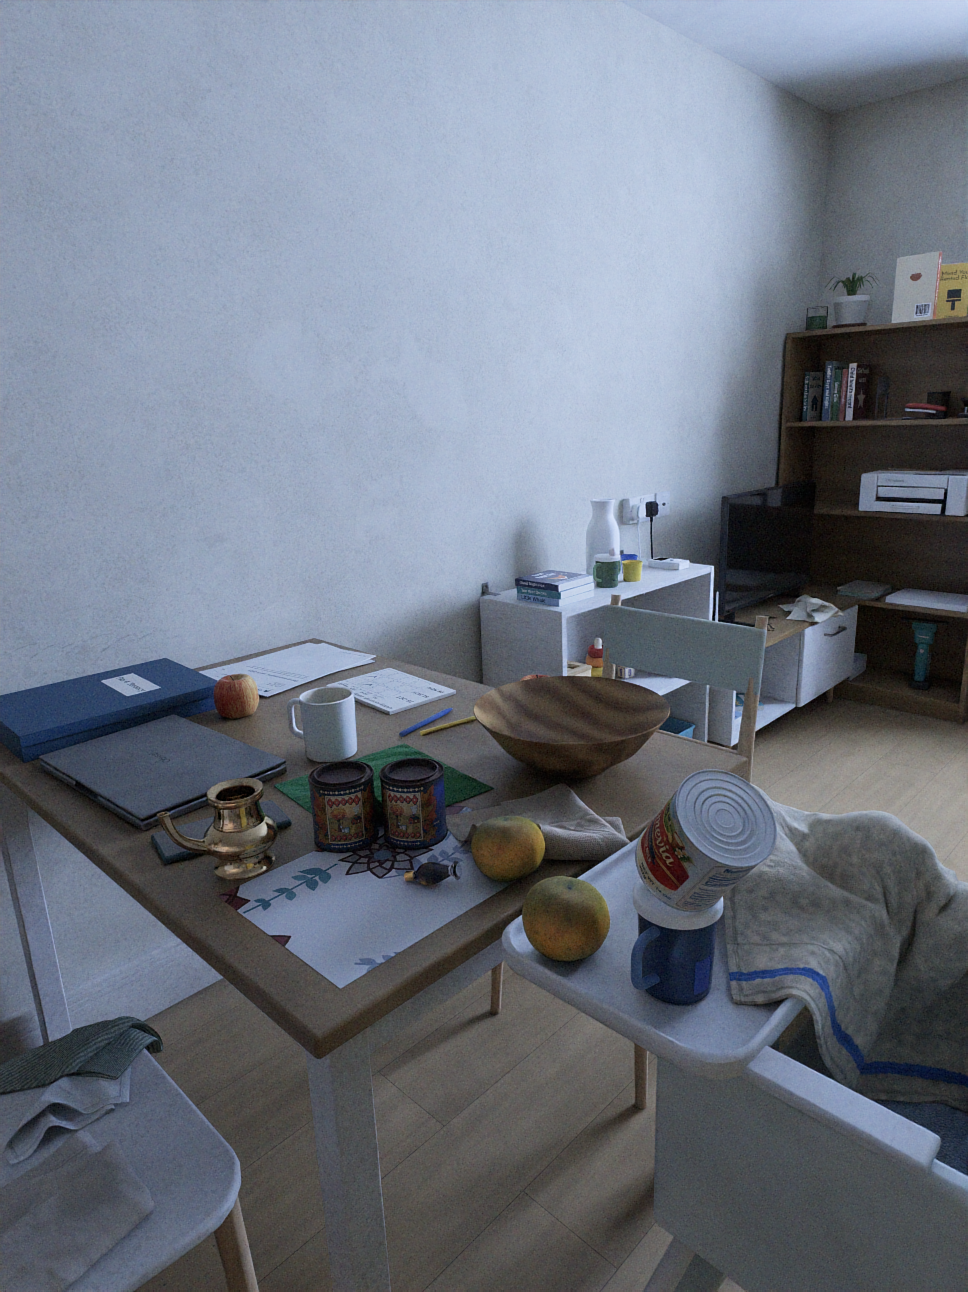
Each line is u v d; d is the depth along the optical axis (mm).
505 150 2136
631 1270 1226
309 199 1764
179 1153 920
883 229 3305
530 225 2244
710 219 2856
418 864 944
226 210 1639
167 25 1506
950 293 3059
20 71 1357
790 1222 628
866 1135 559
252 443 1761
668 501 2938
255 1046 1693
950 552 3361
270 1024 1753
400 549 2101
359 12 1777
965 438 3236
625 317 2606
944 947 788
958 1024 830
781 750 3030
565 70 2244
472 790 1122
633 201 2542
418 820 966
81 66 1418
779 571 3230
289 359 1791
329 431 1893
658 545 2954
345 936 818
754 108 2941
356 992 738
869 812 845
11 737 1296
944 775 2782
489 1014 1758
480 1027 1721
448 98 1981
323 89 1746
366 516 2007
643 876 671
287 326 1775
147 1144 934
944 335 3209
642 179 2556
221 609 1772
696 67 2660
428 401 2088
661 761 1194
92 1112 974
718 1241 685
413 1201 1346
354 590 2018
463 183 2055
